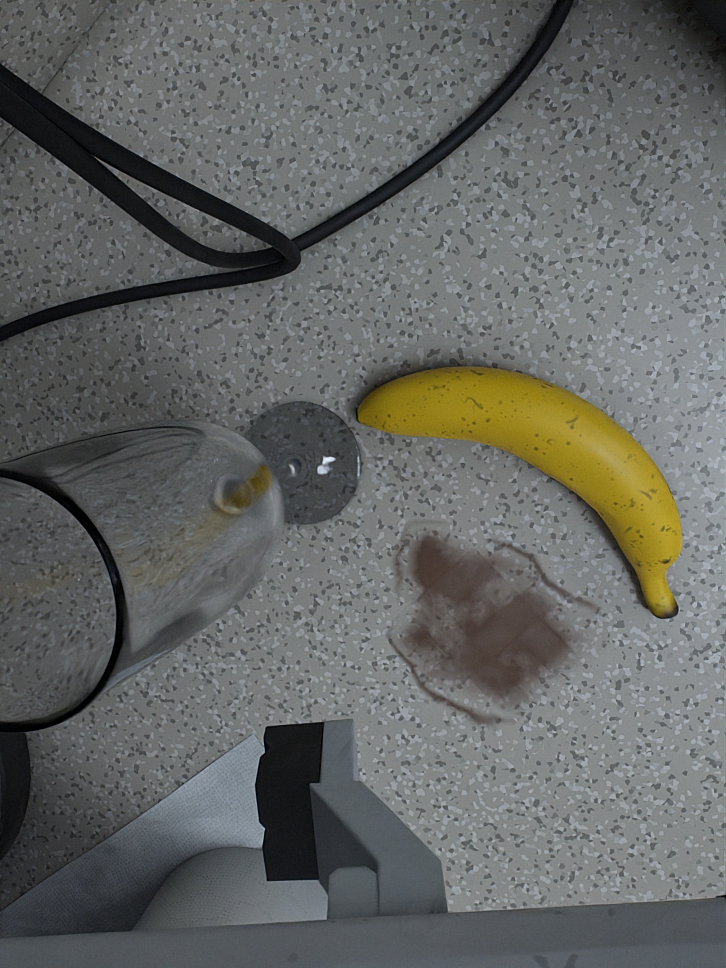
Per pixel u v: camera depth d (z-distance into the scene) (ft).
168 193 0.749
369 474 1.138
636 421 1.056
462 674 1.157
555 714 1.141
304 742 0.386
